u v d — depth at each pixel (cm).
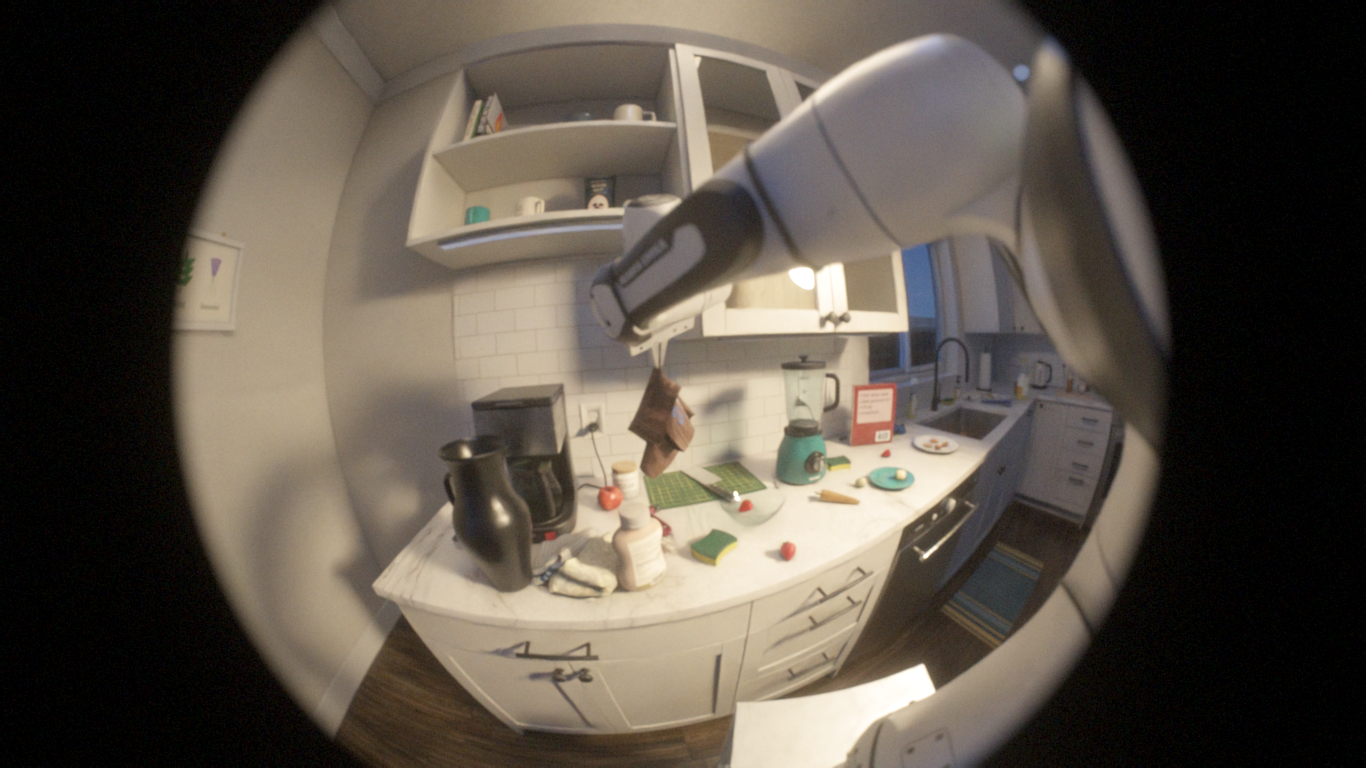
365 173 64.8
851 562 49.9
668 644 41.7
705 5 65.3
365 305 73.5
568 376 93.5
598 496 74.0
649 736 45.4
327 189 50.2
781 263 15.9
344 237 66.2
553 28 48.3
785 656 50.8
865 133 8.1
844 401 117.2
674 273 19.6
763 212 14.0
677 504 76.3
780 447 85.5
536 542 57.1
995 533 89.1
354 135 52.8
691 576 47.4
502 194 83.3
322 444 61.4
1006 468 82.7
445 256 67.8
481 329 86.2
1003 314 116.5
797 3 54.4
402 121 66.1
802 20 65.2
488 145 58.8
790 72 69.9
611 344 95.8
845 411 117.7
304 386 53.9
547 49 54.1
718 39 60.8
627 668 40.5
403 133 67.8
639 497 81.7
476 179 73.7
